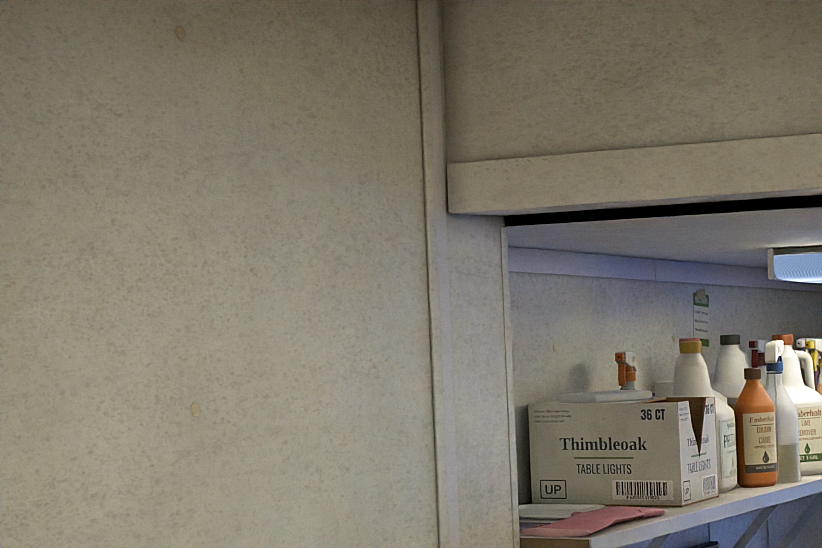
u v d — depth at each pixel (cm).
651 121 314.7
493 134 329.1
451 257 333.4
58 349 252.9
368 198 313.3
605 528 356.5
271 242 291.5
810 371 449.2
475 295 339.4
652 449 389.2
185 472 272.9
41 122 252.0
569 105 322.0
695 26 310.7
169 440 270.3
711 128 309.5
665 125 313.5
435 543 325.5
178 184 274.2
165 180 271.9
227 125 283.9
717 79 309.0
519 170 325.1
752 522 473.5
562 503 398.5
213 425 278.4
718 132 309.0
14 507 245.1
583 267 428.0
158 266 269.9
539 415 400.8
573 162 320.1
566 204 320.9
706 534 476.3
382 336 315.0
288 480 292.6
